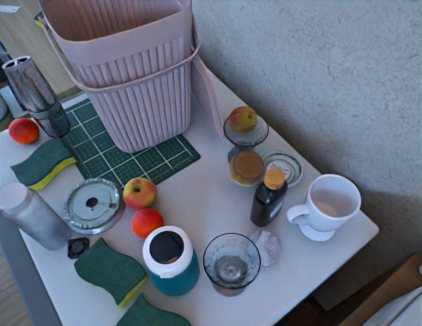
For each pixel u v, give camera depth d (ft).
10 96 6.564
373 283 2.651
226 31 2.838
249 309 1.820
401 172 2.069
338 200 1.955
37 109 2.157
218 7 2.752
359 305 2.099
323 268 1.937
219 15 2.800
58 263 1.959
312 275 1.916
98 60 1.567
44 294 1.866
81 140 2.430
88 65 1.577
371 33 1.749
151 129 2.176
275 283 1.893
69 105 2.627
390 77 1.791
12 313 4.506
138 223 1.926
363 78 1.938
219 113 2.038
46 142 2.317
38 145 2.419
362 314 2.061
